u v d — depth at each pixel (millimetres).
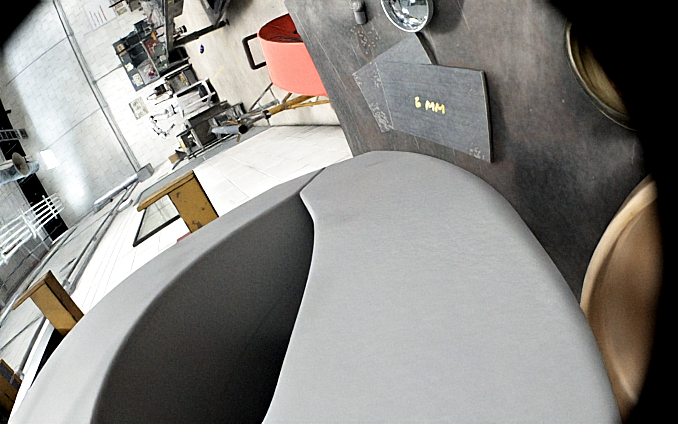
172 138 8049
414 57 353
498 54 244
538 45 191
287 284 54
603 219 227
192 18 4377
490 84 283
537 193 310
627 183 177
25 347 1635
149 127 7687
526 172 311
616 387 177
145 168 6250
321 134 2500
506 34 216
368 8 363
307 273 57
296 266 55
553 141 248
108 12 5751
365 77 480
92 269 2262
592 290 171
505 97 276
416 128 443
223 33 3581
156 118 6784
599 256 152
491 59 257
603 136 182
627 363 175
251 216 50
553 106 222
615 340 184
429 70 340
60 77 6039
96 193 7788
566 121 217
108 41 6183
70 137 6880
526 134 279
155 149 7991
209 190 2462
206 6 2847
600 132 183
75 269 2643
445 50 308
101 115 7018
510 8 187
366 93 509
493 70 266
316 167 1794
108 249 2535
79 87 6418
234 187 2183
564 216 284
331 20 456
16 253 5705
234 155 3385
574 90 186
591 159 210
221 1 2385
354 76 505
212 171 3140
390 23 352
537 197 313
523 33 197
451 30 276
